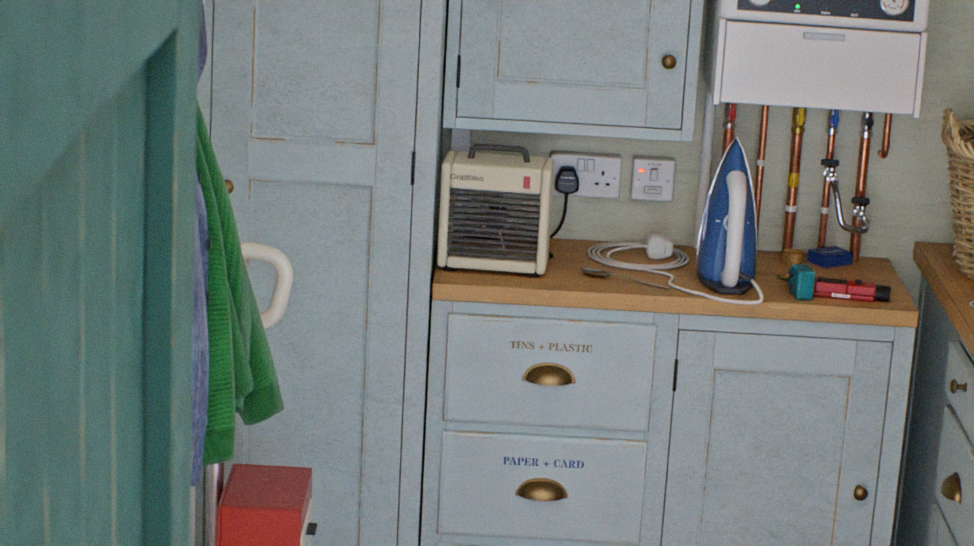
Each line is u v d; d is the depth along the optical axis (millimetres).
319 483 4508
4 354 1140
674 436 4474
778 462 4499
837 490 4510
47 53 1092
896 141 4670
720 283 4427
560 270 4496
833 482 4511
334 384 4443
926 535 4560
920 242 4719
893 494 4507
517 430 4473
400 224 4331
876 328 4399
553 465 4480
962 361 4195
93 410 1414
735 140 4416
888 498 4509
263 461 4495
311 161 4294
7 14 996
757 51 4314
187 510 1729
